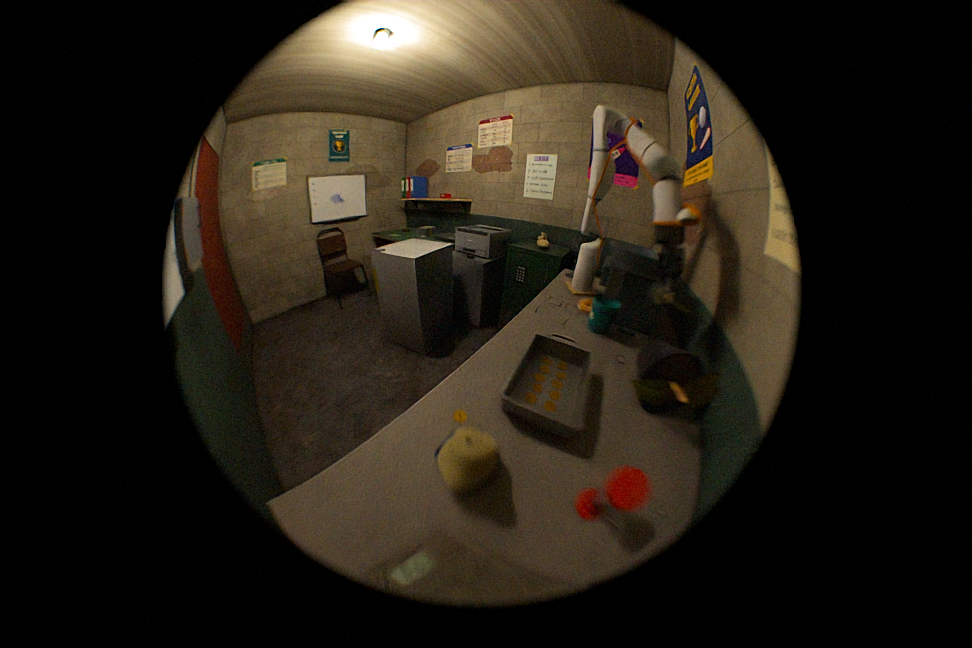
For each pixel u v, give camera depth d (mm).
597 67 781
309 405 951
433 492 191
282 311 1804
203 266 511
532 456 249
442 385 372
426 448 253
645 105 854
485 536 137
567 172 1482
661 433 243
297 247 1805
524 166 1683
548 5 294
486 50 832
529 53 819
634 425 275
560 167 1499
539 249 1509
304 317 1809
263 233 1400
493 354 465
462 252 1897
